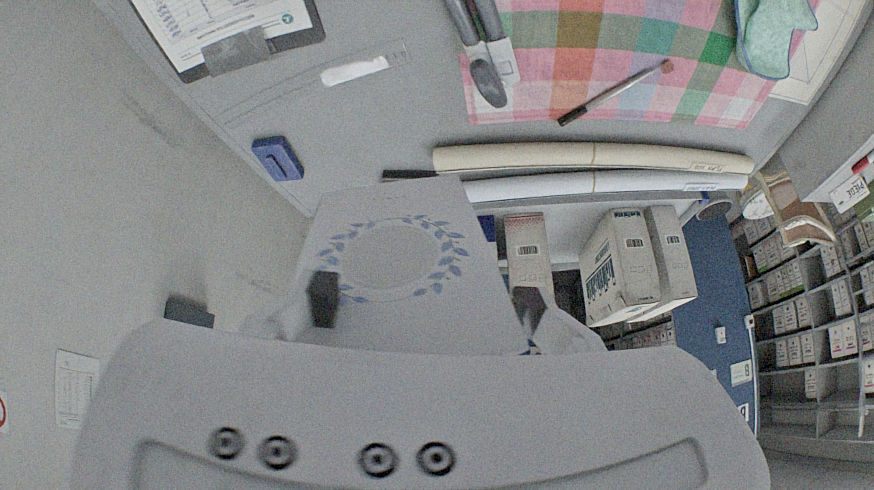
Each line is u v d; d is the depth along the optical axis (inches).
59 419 13.72
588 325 36.10
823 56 5.59
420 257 5.94
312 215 26.16
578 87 13.45
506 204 26.53
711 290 63.09
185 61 9.62
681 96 12.63
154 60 8.90
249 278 64.28
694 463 2.14
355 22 10.21
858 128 5.54
